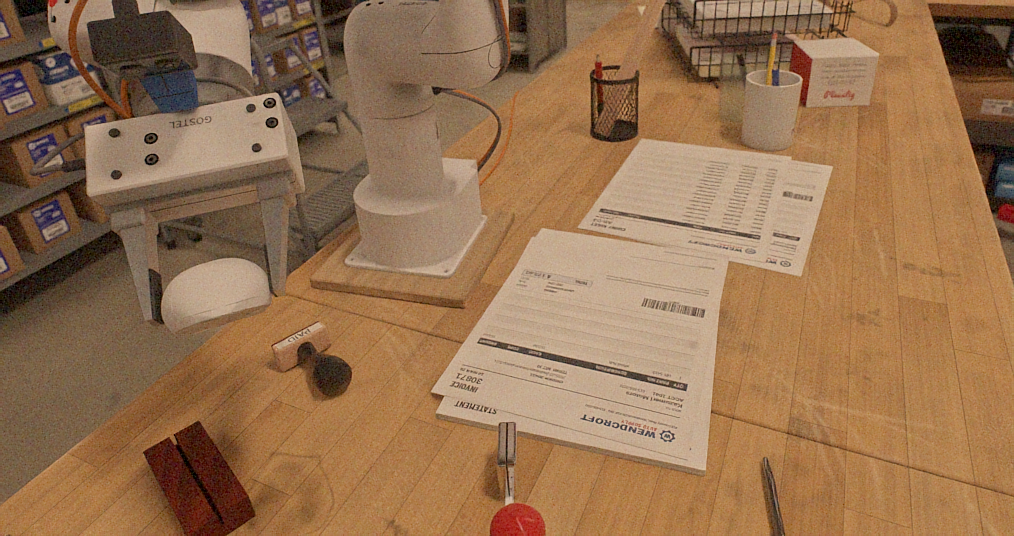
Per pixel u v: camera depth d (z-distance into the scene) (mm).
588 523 460
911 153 924
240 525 474
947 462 484
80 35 409
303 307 699
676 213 818
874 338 604
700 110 1113
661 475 490
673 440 508
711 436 518
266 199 424
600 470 497
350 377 582
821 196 834
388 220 690
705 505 466
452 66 586
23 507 501
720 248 744
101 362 2079
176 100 411
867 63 1054
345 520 474
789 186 862
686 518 458
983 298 643
